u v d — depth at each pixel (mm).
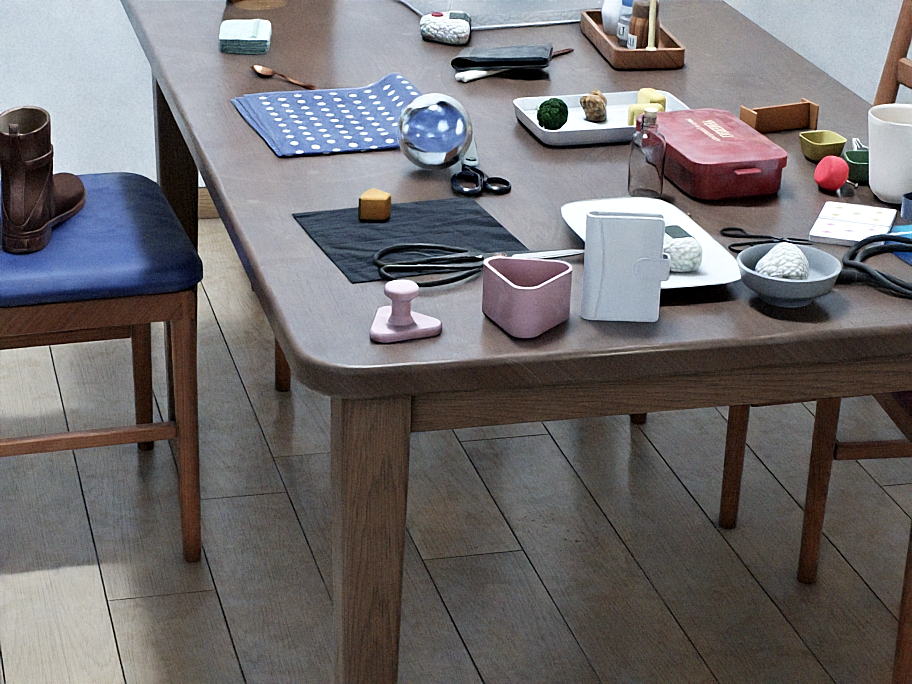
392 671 2234
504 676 2942
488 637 3033
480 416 2170
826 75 2949
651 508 3401
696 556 3264
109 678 2907
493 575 3193
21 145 2950
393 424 2116
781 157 2470
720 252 2279
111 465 3479
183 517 3173
